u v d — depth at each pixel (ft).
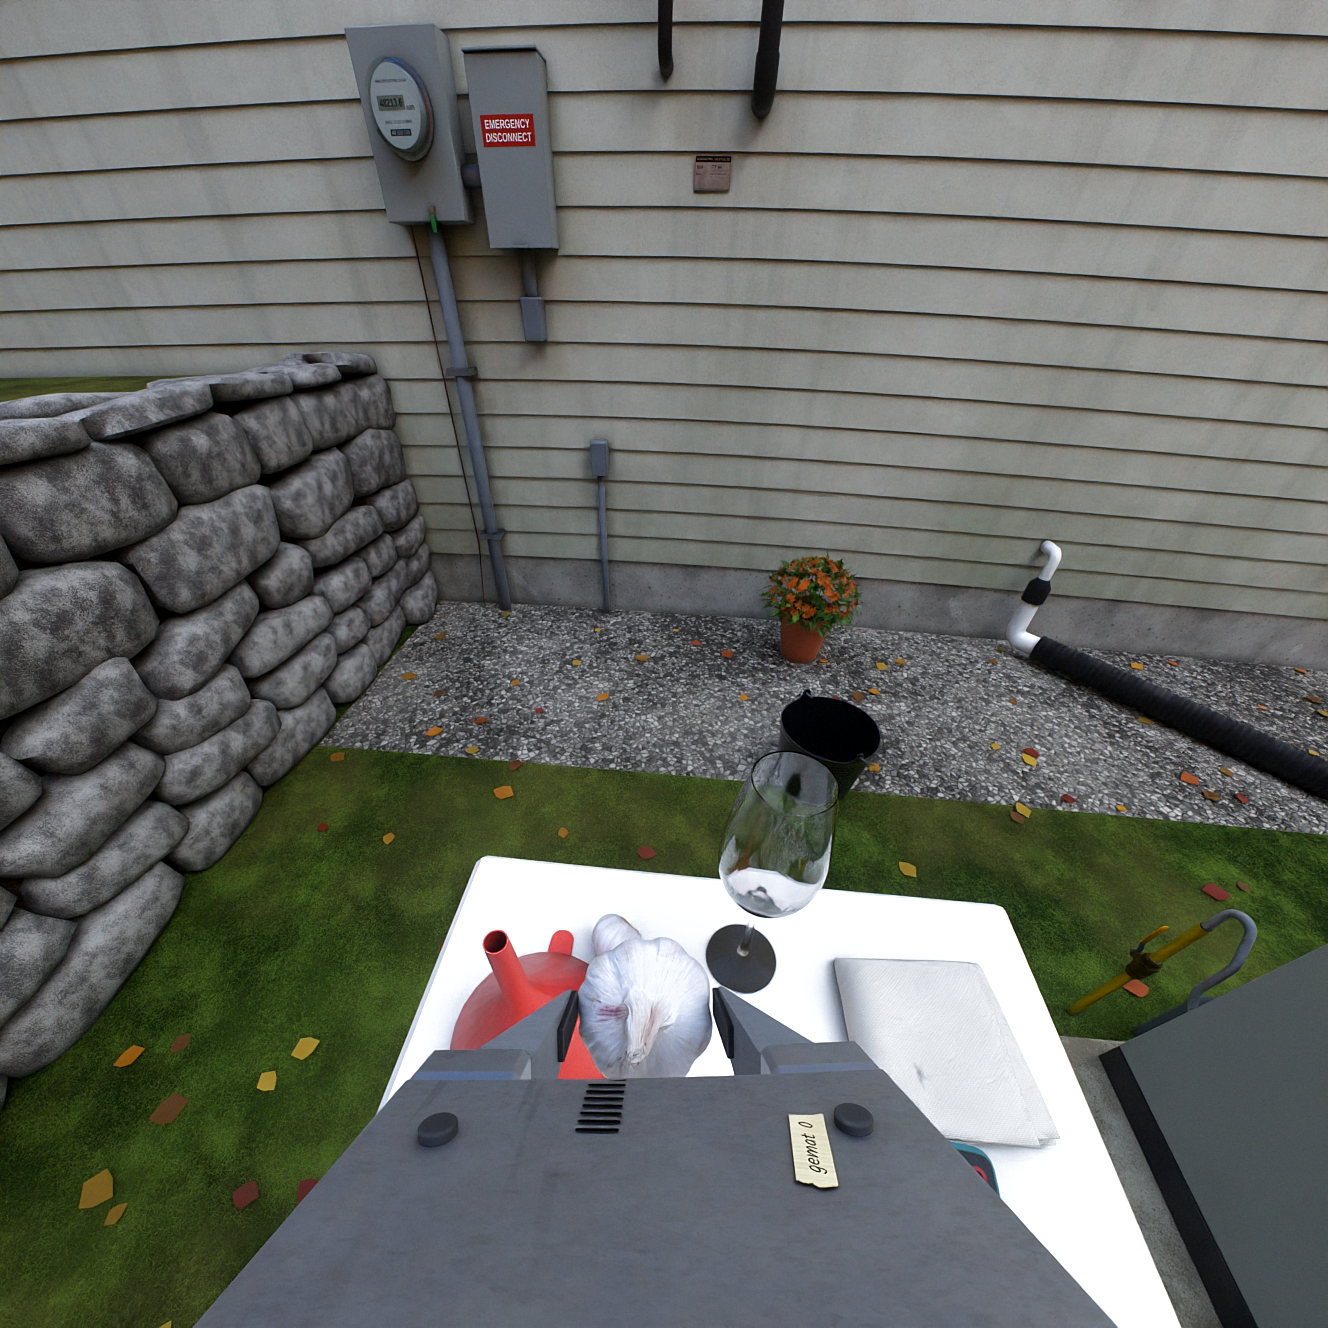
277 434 4.844
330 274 5.644
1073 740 6.206
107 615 3.498
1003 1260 0.164
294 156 4.976
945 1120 1.171
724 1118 0.250
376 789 5.427
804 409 6.132
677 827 5.114
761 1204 0.193
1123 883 4.692
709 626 8.032
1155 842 5.055
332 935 4.217
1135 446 5.945
